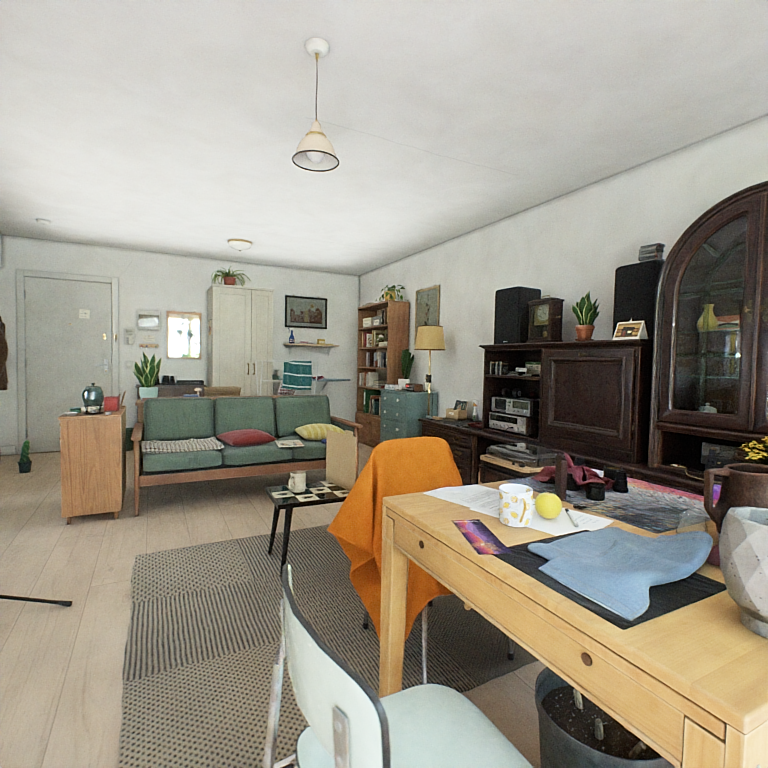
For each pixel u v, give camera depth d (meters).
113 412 3.249
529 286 3.855
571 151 2.801
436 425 4.249
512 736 1.377
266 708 1.462
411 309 5.607
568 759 1.015
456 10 1.698
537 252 3.774
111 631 1.866
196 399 3.938
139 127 2.607
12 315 5.077
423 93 2.226
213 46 1.919
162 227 4.600
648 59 1.949
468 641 1.834
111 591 2.184
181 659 1.692
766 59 1.935
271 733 0.741
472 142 2.710
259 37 1.860
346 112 2.409
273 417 4.218
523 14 1.711
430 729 0.833
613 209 3.152
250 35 1.849
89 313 5.407
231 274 5.854
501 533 1.042
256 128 2.593
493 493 1.360
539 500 1.140
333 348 6.851
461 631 1.902
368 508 1.729
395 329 5.552
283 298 6.467
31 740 1.331
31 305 5.150
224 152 2.902
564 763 1.025
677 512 1.212
